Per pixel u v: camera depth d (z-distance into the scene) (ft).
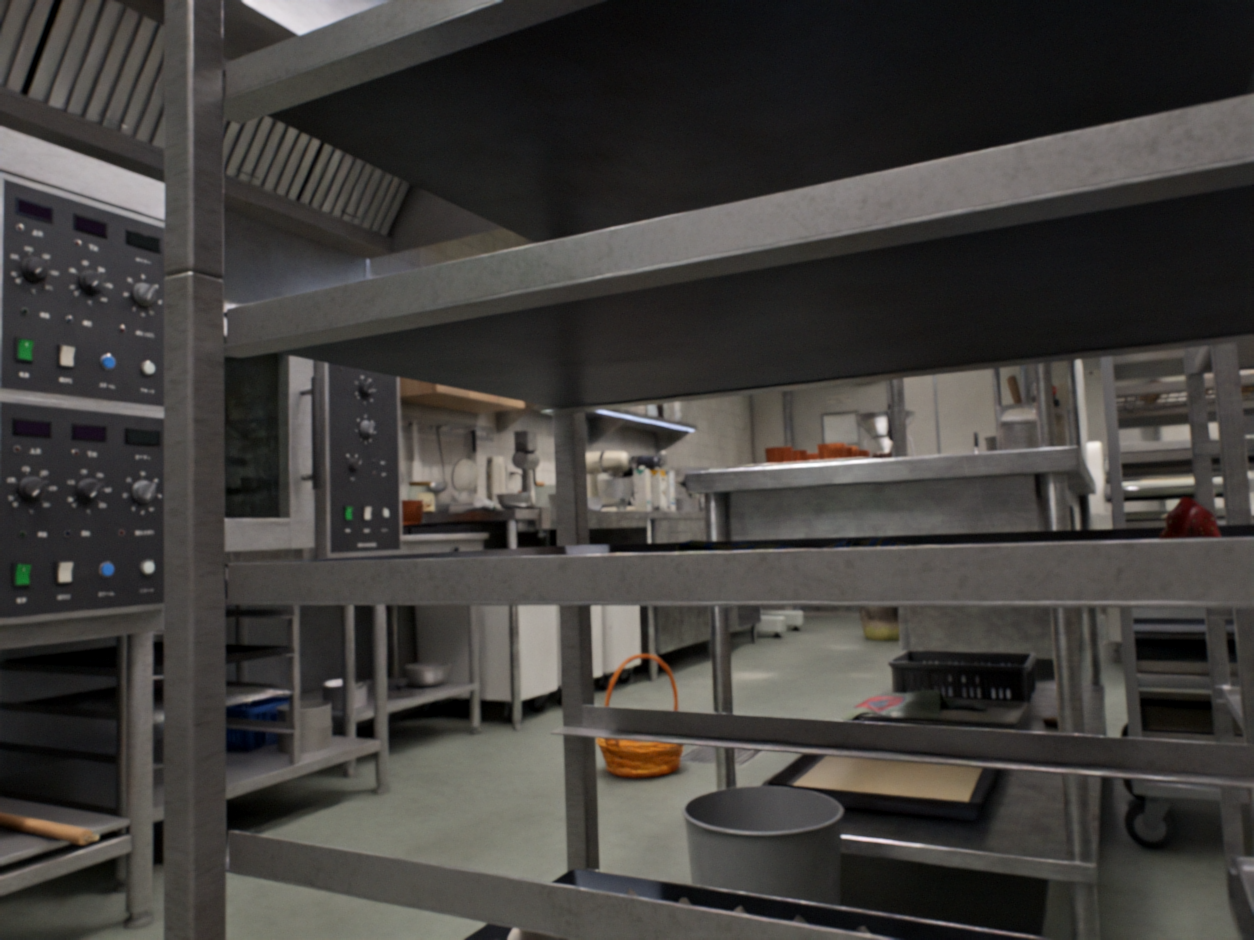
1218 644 4.759
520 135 2.119
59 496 5.588
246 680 10.515
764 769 9.382
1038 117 2.124
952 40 1.771
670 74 1.863
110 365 5.907
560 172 2.343
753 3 1.622
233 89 1.879
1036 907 5.804
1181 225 1.315
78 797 7.253
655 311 1.710
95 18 8.673
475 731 11.570
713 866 4.515
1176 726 7.092
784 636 20.901
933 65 1.865
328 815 8.337
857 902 5.982
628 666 14.711
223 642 1.799
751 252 1.347
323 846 1.668
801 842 4.422
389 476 9.118
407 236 12.696
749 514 5.799
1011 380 8.683
